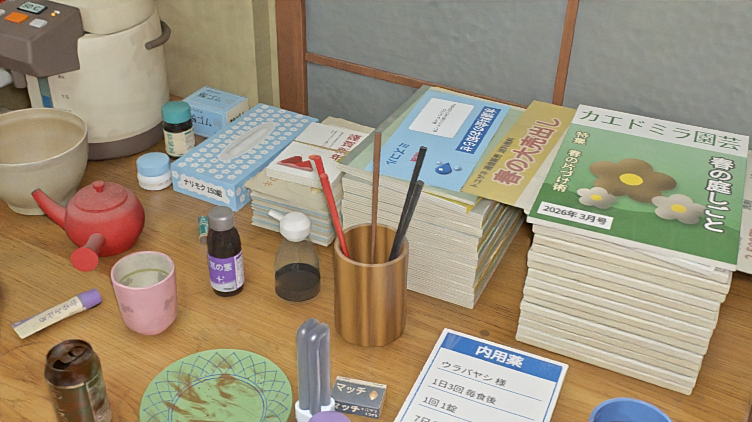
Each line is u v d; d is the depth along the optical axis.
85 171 1.313
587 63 1.166
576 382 0.960
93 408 0.850
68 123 1.254
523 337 1.006
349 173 1.048
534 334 0.996
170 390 0.919
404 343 1.007
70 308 1.024
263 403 0.913
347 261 0.940
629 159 0.998
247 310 1.051
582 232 0.881
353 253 1.014
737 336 1.028
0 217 1.207
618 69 1.149
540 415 0.906
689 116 1.134
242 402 0.918
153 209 1.230
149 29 1.284
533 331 0.995
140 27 1.265
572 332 0.972
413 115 1.142
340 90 1.396
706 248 0.854
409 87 1.327
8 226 1.189
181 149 1.330
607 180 0.959
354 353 0.992
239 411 0.907
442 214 1.007
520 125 1.080
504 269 1.128
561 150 1.012
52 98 1.274
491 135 1.100
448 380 0.947
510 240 1.174
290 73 1.412
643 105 1.157
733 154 1.012
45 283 1.087
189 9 1.442
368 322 0.978
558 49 1.177
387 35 1.299
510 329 1.031
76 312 1.029
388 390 0.944
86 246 1.035
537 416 0.905
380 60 1.328
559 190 0.939
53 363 0.828
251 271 1.115
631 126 1.065
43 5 1.215
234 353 0.958
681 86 1.119
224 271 1.045
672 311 0.899
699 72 1.099
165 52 1.519
